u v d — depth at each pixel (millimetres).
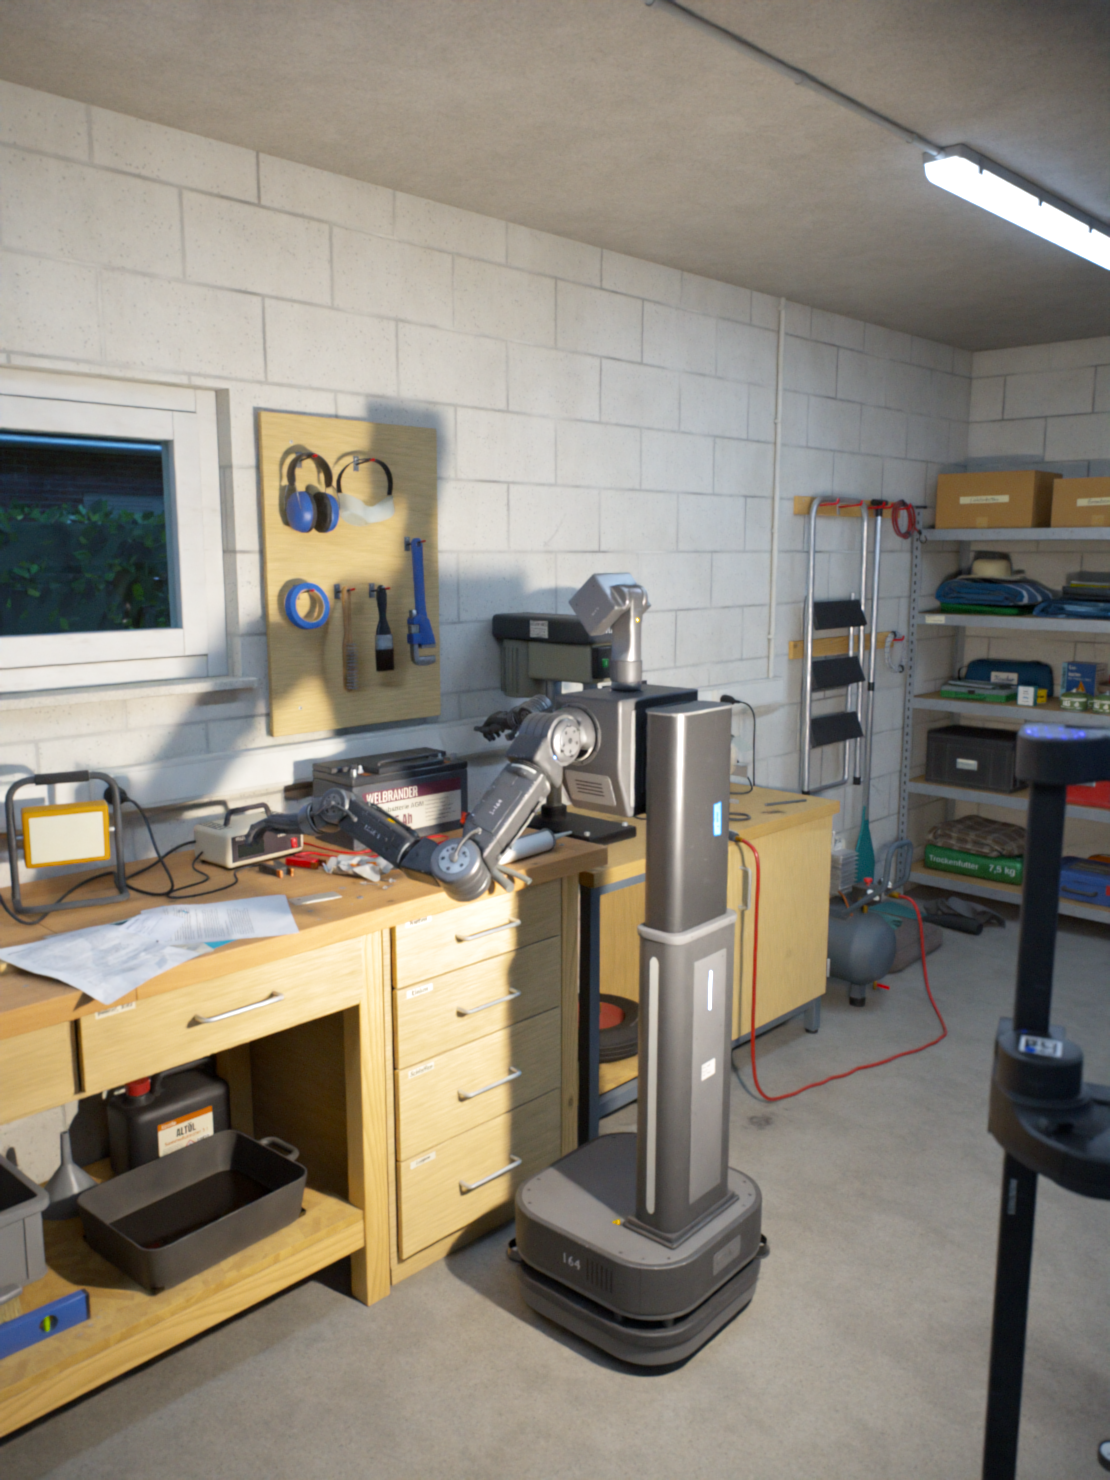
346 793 2185
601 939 3759
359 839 2148
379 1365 2300
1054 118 2465
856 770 4830
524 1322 2428
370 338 2960
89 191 2415
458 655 3298
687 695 2340
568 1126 2891
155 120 2483
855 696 4951
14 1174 2269
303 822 2208
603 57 2163
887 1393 2225
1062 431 5137
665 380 3814
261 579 2812
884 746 5188
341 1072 2556
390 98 2360
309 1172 2701
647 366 3742
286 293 2772
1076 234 3153
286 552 2812
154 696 2606
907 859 4006
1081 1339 2378
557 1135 2837
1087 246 3242
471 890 2055
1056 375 5127
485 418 3270
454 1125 2576
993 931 4926
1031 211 2937
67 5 1959
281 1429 2132
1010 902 5020
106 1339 2050
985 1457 1396
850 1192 2922
